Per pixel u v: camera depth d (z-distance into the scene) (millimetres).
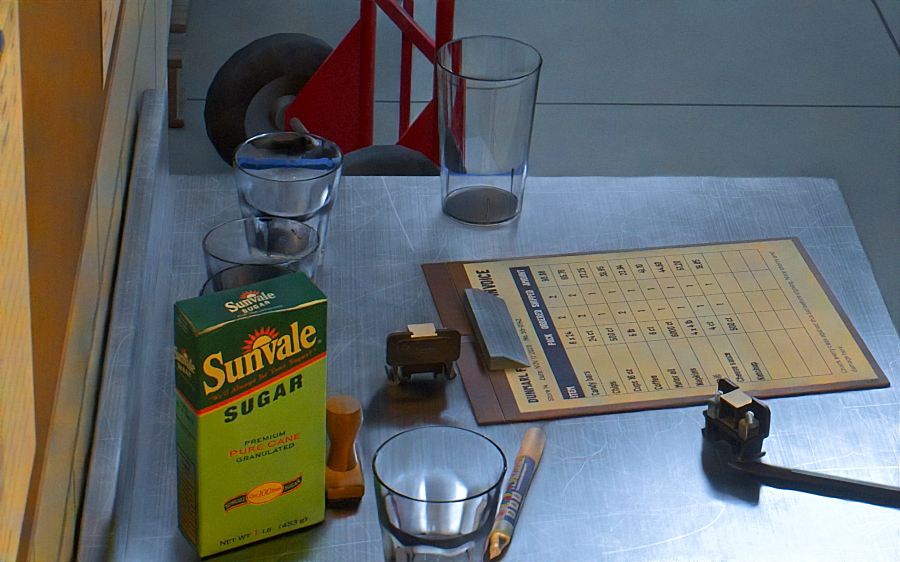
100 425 1547
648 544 1627
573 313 1881
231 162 3812
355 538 1598
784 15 4695
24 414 982
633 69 4401
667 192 2087
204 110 3790
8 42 912
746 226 2046
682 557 1618
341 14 4486
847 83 4443
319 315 1542
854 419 1793
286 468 1569
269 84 3784
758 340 1874
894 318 3691
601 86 4323
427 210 2013
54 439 1334
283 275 1559
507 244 1976
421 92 4226
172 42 4008
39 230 1039
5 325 915
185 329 1503
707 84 4376
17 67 943
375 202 2016
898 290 3770
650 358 1834
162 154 1927
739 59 4489
